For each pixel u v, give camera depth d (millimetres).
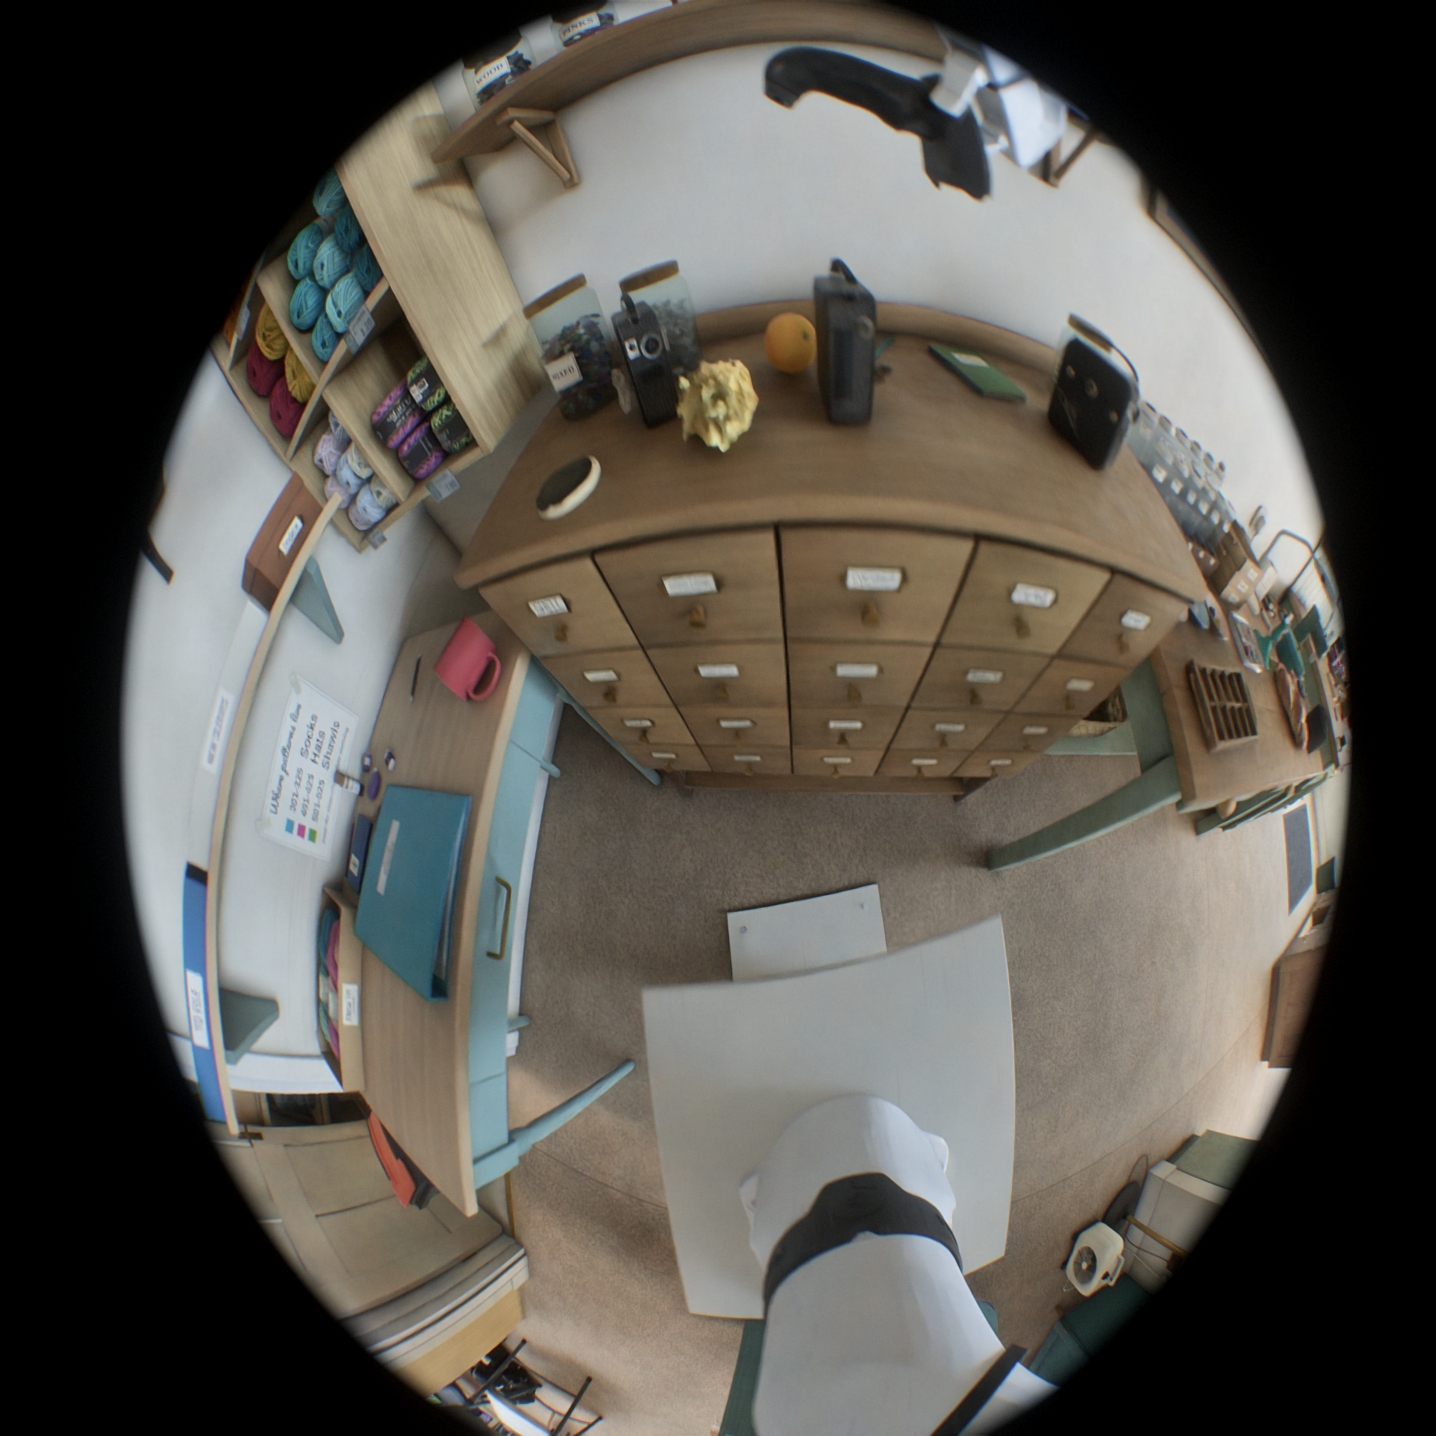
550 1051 987
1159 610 220
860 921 976
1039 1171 524
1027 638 340
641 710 616
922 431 273
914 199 196
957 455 256
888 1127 190
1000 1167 165
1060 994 744
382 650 613
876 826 1068
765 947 1002
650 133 149
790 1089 239
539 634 444
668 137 159
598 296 368
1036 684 408
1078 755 972
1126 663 312
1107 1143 438
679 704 585
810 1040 251
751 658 460
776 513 275
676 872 1135
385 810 480
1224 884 524
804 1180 162
